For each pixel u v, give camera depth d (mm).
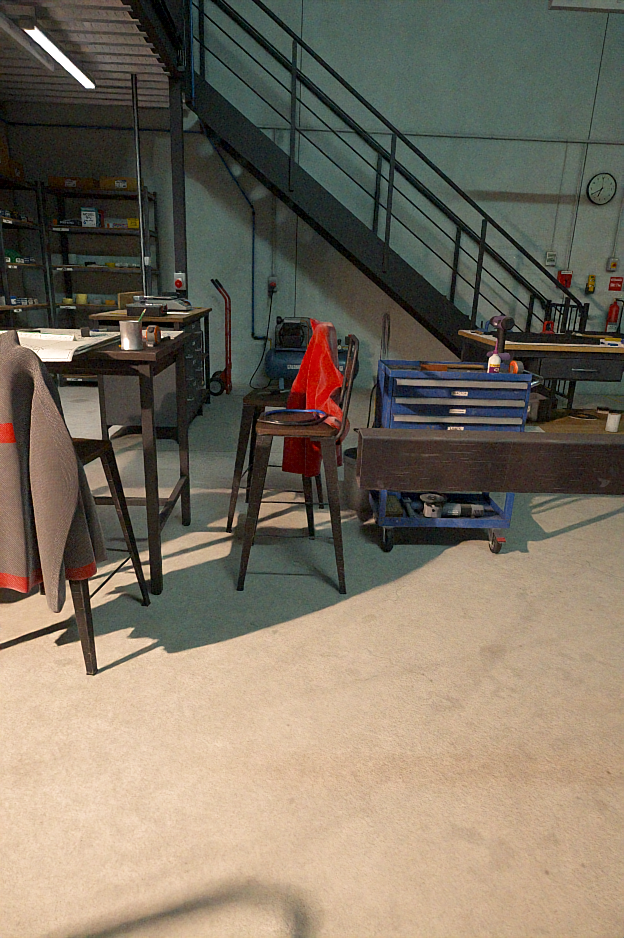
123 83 5238
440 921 1162
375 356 6852
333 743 1600
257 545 2770
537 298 6674
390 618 2206
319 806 1407
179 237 5409
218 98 5209
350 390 2179
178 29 4762
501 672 1920
